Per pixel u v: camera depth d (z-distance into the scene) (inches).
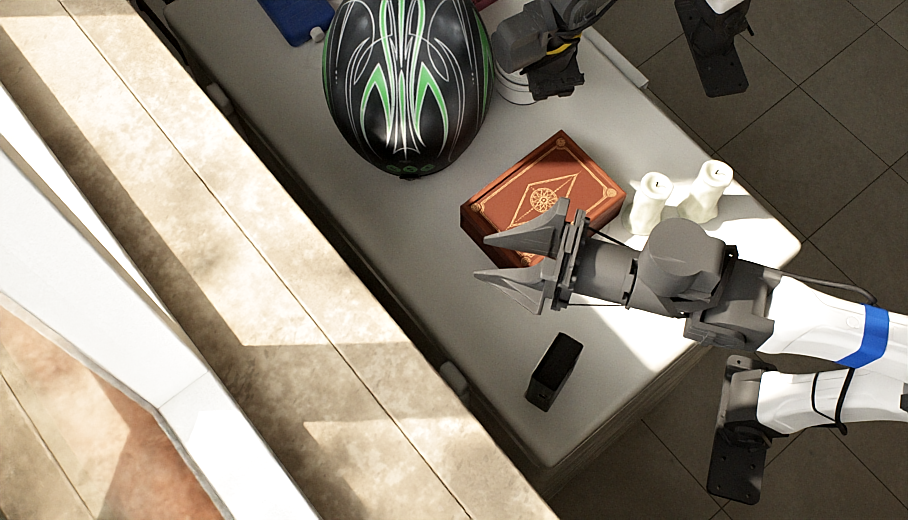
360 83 45.83
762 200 90.51
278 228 33.88
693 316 32.65
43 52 36.87
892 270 87.66
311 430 30.95
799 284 32.75
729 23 52.10
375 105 45.96
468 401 52.65
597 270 33.00
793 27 98.69
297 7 56.54
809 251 88.39
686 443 81.06
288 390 31.48
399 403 31.33
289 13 56.37
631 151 54.26
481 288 50.81
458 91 46.32
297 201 60.71
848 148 92.87
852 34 98.37
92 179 34.63
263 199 34.34
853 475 80.05
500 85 54.18
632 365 49.13
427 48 45.24
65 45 37.01
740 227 52.36
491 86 49.05
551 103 55.54
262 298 32.79
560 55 45.89
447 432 30.94
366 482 30.28
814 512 78.80
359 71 45.71
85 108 35.85
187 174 34.74
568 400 48.36
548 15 43.27
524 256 48.64
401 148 47.59
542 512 29.93
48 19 37.50
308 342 32.16
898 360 31.93
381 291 55.39
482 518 29.85
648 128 54.89
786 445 81.04
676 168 53.83
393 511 29.92
